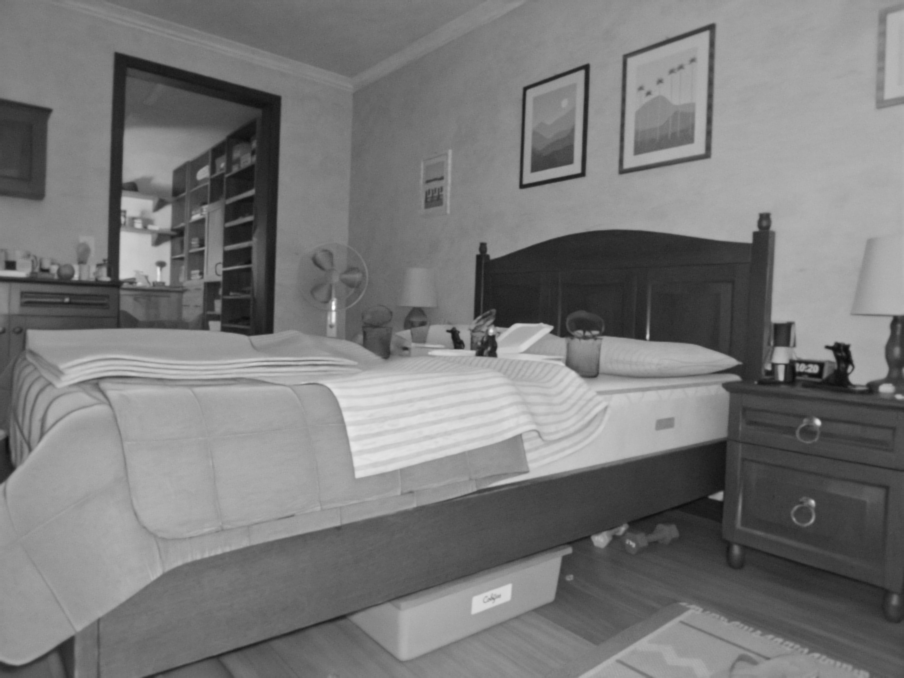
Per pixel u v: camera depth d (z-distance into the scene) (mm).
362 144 4117
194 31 3477
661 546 1893
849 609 1489
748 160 2085
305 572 942
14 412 1369
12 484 749
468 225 3245
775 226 2013
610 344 1872
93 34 3192
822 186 1900
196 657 838
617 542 1916
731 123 2132
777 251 2008
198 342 1769
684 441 1745
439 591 1221
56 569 720
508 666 1202
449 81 3385
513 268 2892
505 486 1233
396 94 3800
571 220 2697
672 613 1436
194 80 3528
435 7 3139
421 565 1091
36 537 722
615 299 2446
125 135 5691
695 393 1783
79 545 721
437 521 1110
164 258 6422
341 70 4009
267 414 900
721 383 1888
